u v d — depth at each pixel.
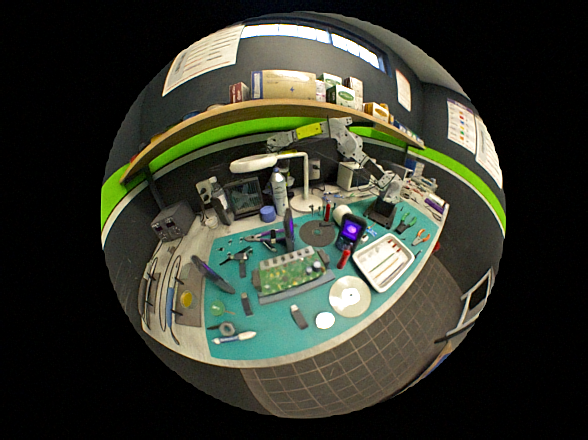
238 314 0.173
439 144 0.608
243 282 0.239
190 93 0.158
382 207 0.410
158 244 0.286
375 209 0.439
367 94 0.432
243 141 0.433
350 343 0.509
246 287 0.229
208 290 0.204
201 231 0.383
